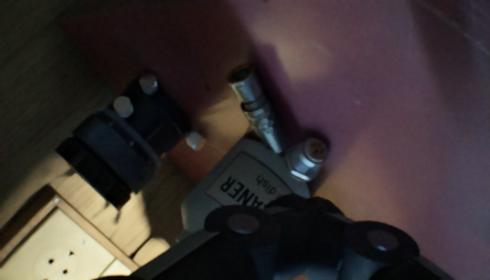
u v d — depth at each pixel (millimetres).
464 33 110
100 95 438
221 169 261
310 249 92
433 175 168
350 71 157
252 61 201
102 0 329
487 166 142
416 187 184
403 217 212
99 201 460
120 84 400
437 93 134
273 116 213
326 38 152
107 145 302
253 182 250
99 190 299
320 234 93
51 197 403
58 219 401
